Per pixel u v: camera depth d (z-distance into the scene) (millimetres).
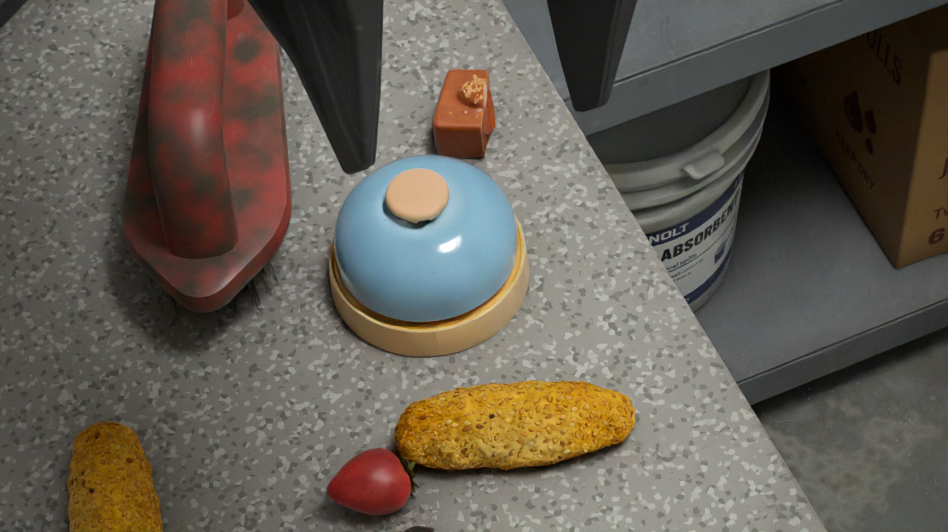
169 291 726
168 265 727
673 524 690
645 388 724
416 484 694
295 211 784
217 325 754
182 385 739
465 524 695
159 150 707
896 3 1372
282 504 705
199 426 727
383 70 826
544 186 783
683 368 728
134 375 743
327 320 752
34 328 759
